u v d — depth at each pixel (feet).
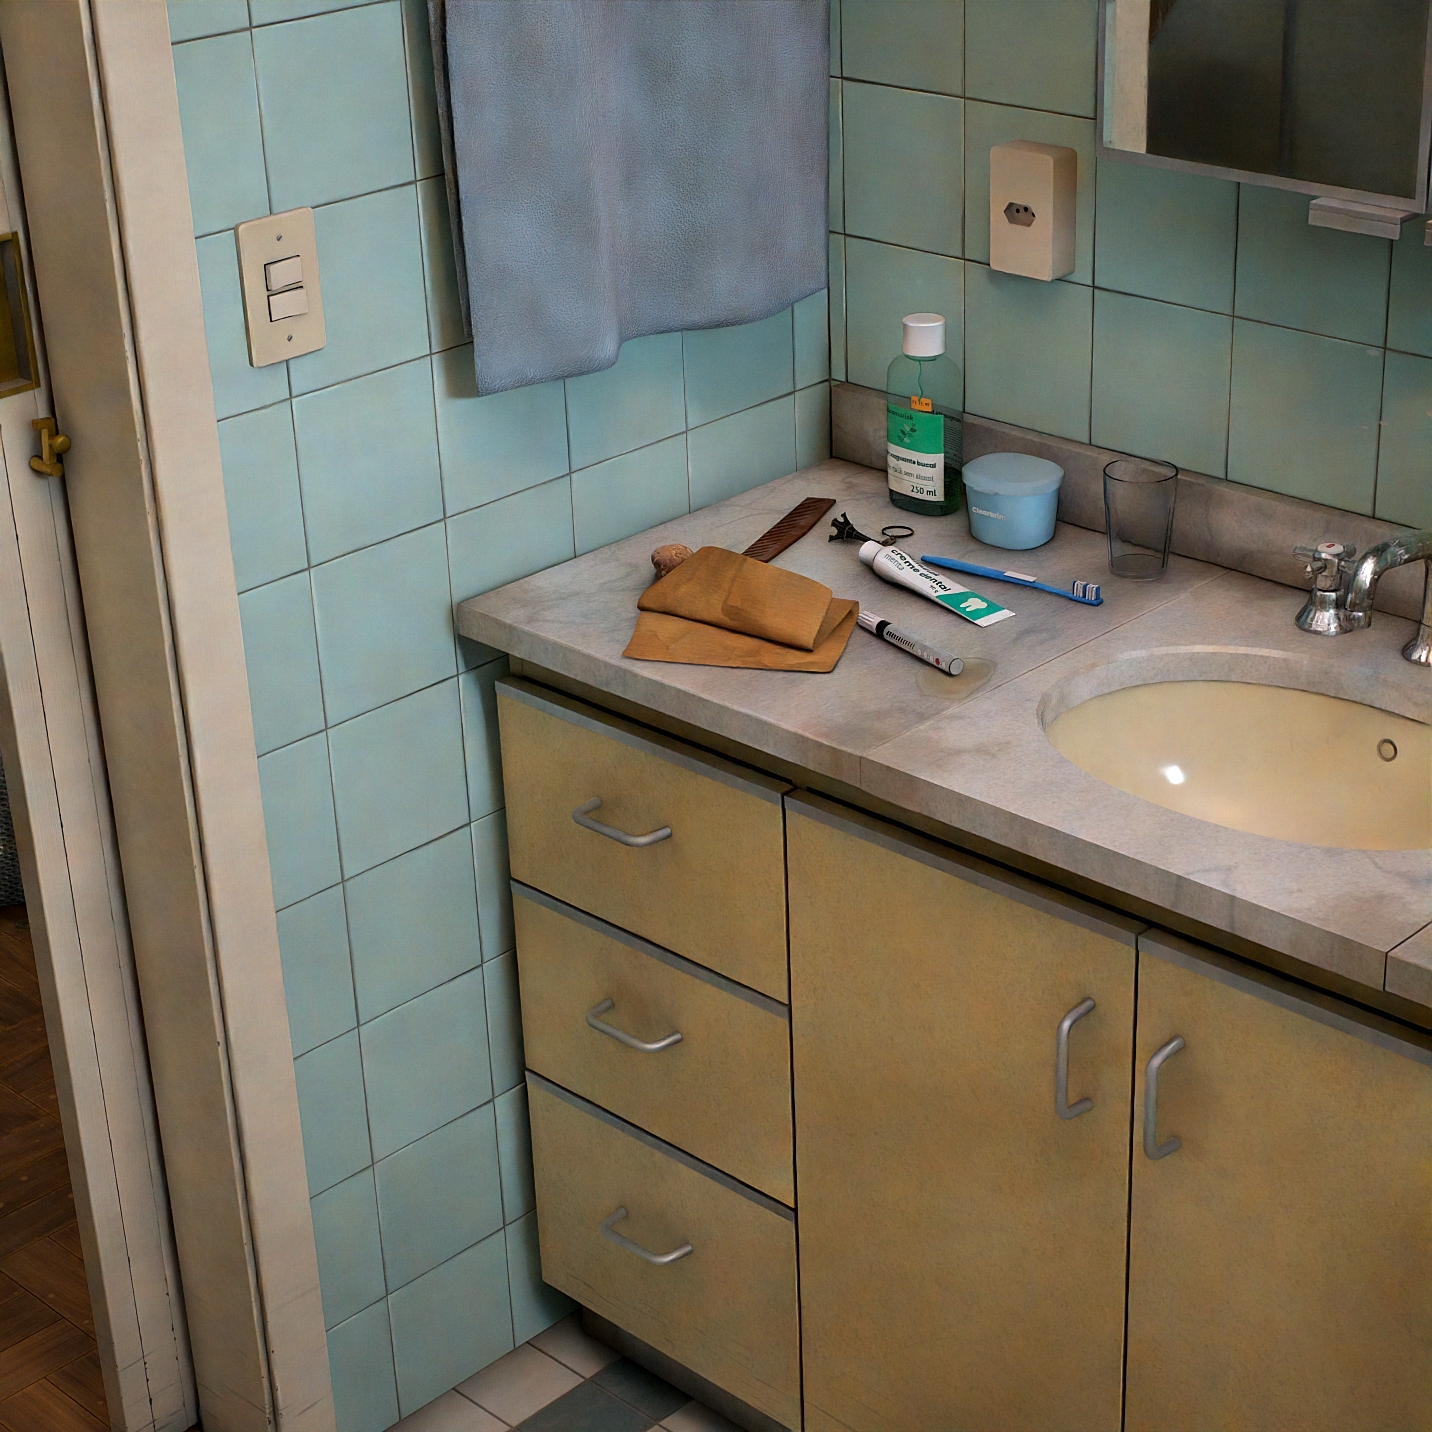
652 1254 8.427
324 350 7.548
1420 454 7.576
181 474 7.309
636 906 8.093
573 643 7.769
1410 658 7.434
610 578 8.205
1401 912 6.198
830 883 7.440
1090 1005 6.864
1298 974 6.457
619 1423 8.933
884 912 7.322
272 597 7.654
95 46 6.817
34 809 7.843
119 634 7.632
